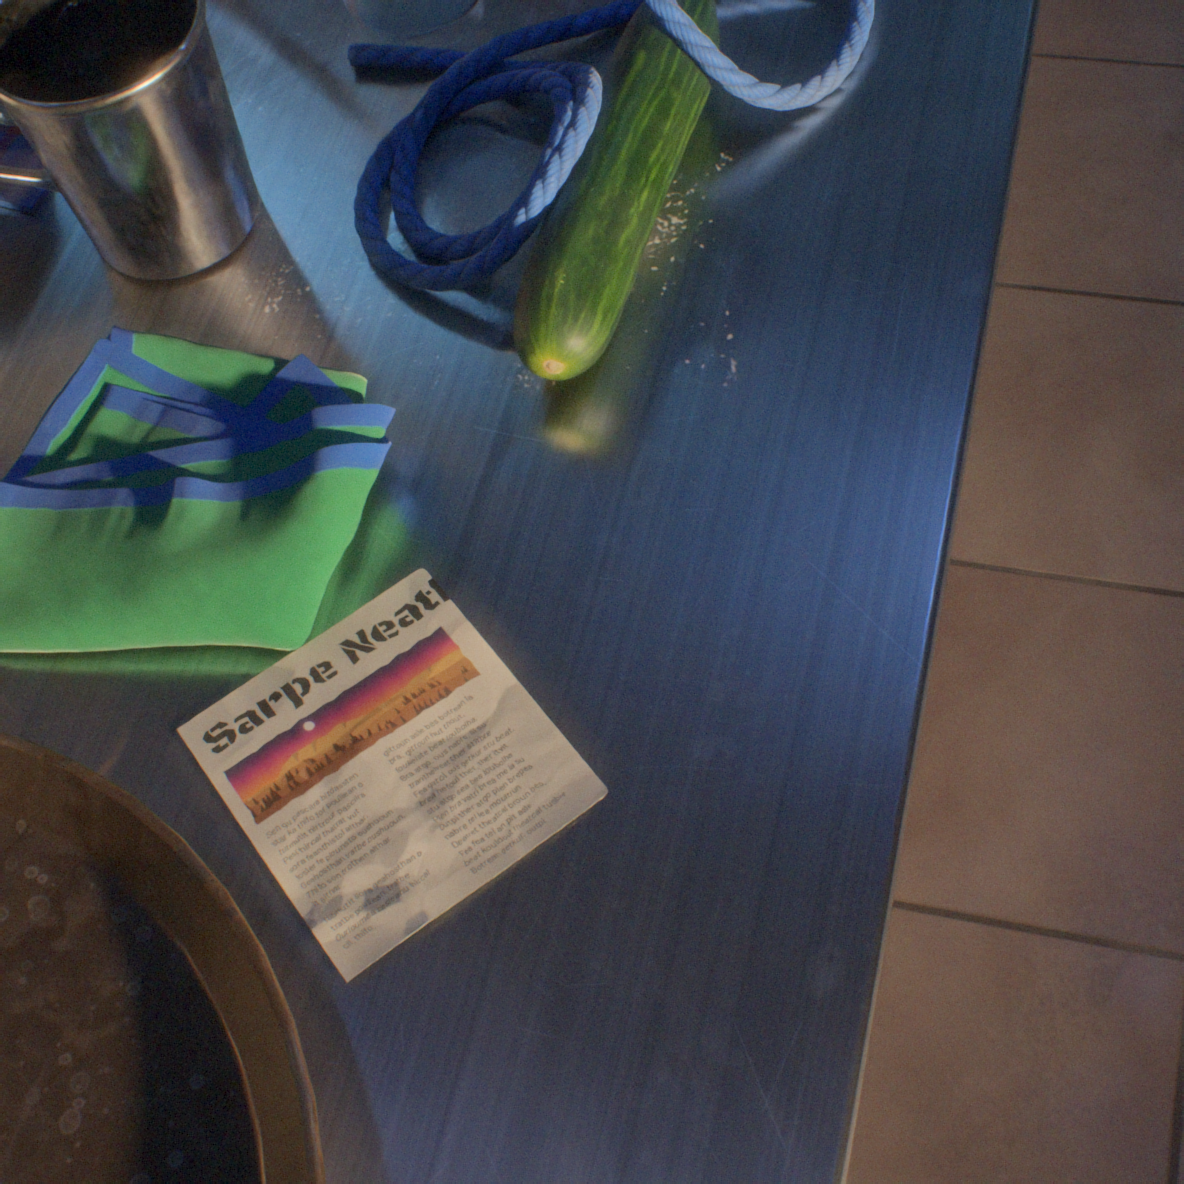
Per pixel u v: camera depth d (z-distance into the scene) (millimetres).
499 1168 462
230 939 486
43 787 524
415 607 558
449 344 616
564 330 571
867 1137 1325
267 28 718
